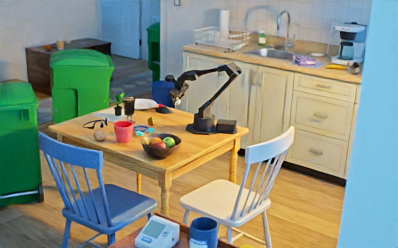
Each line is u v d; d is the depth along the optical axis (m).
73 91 4.324
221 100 4.415
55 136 4.804
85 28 6.778
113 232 2.493
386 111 1.344
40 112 5.433
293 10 4.444
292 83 3.955
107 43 6.492
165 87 5.477
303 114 3.978
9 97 3.270
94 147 2.807
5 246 3.077
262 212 2.843
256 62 4.074
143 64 7.666
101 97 4.373
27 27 6.055
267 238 2.888
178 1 5.165
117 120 3.073
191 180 4.020
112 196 2.793
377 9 1.288
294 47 4.501
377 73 1.332
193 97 4.605
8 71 5.988
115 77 6.902
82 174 4.055
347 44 3.936
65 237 2.698
